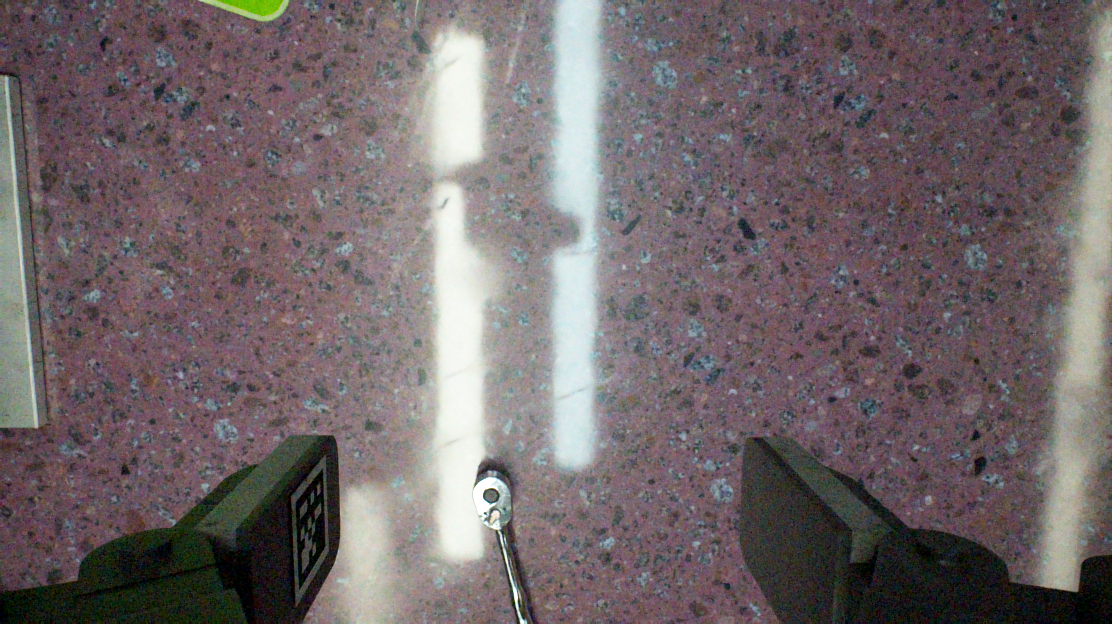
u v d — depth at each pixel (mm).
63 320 590
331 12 561
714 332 601
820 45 571
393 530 619
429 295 592
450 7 562
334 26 562
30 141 570
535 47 567
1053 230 594
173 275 586
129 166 574
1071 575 637
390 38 564
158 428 603
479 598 629
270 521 88
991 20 570
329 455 114
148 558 72
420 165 578
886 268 596
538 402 606
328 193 580
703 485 619
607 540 624
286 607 94
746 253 592
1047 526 630
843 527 84
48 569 619
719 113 577
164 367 597
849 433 615
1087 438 619
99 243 582
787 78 574
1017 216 592
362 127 573
